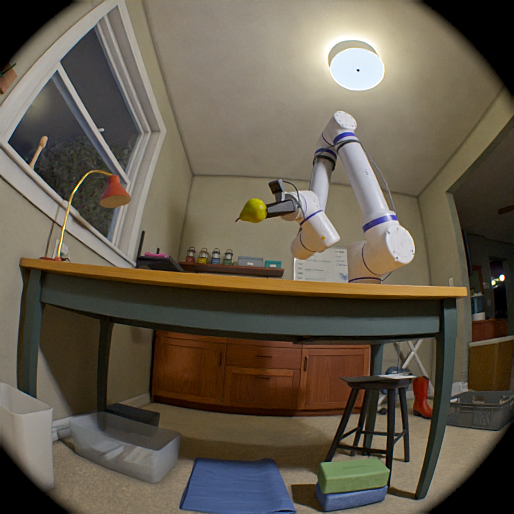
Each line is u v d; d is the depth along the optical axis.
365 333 0.709
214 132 2.485
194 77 1.834
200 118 2.301
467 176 2.093
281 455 1.158
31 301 0.727
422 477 0.547
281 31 1.387
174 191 2.586
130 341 1.764
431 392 2.083
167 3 1.143
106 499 0.508
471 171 2.002
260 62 1.677
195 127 2.419
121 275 0.721
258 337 1.273
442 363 0.662
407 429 0.912
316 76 1.745
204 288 0.745
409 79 1.540
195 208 3.067
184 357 2.151
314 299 0.743
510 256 3.706
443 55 1.190
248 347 2.167
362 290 0.698
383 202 1.023
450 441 0.937
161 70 1.741
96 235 1.263
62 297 0.751
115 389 1.486
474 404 1.065
